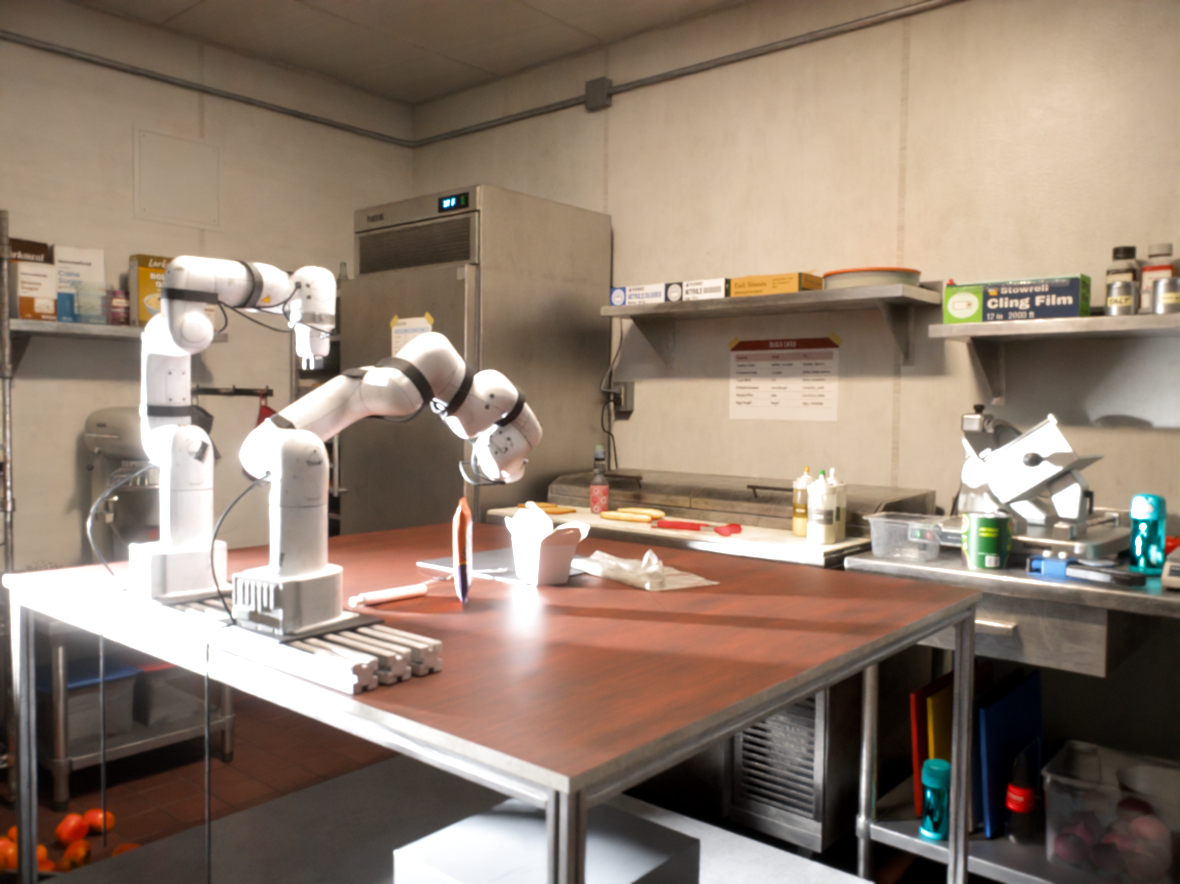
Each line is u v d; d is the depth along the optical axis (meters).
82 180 3.395
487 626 1.558
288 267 4.034
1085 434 2.611
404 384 1.465
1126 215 2.531
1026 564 2.219
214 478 3.817
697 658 1.377
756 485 2.767
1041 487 2.249
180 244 3.675
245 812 2.357
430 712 1.125
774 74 3.220
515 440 1.634
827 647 1.448
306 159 4.080
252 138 3.886
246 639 1.350
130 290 3.398
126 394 3.540
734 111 3.329
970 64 2.790
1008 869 2.088
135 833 2.723
